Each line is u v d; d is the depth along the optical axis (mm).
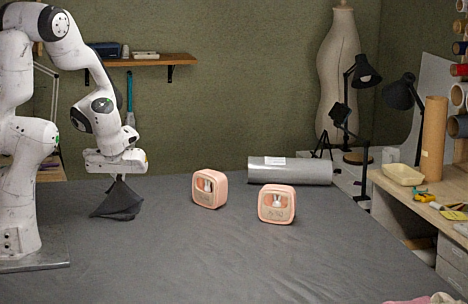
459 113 3160
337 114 3503
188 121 4110
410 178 2938
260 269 2332
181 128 4107
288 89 4235
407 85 3306
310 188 3003
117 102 2626
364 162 3238
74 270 2295
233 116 4177
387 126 4267
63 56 2429
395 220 3193
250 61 4140
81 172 4003
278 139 4280
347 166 3665
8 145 2285
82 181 3006
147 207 2771
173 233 2563
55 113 3648
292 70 4219
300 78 4242
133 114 3982
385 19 4247
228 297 2164
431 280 2302
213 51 4070
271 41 4150
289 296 2180
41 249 2389
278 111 4245
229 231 2591
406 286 2261
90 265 2328
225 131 4181
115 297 2148
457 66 3048
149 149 4081
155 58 3843
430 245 3170
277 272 2317
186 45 4022
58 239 2460
